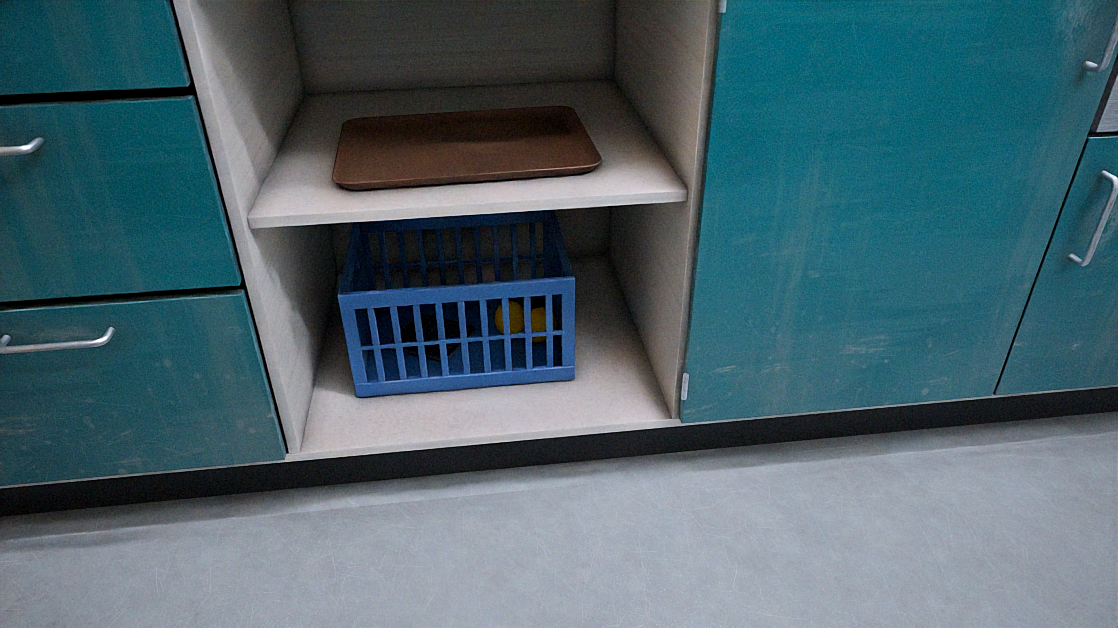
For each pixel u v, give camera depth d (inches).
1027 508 52.88
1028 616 45.86
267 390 47.93
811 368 52.09
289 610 46.84
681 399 52.79
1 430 47.05
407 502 54.04
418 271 72.01
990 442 58.39
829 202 45.58
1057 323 52.57
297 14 59.72
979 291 50.36
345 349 61.62
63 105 37.73
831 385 53.10
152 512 53.61
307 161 50.39
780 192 44.85
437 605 46.98
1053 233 48.73
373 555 50.22
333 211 43.97
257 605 47.17
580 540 51.02
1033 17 41.19
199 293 44.33
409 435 52.98
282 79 55.00
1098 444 58.07
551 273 64.28
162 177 40.13
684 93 45.10
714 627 45.47
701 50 41.39
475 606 46.88
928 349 52.43
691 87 43.66
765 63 40.75
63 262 41.92
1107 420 60.31
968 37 41.33
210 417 48.37
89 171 39.53
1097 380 55.84
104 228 41.19
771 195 44.88
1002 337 52.65
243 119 44.36
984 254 48.86
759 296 48.51
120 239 41.62
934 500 53.58
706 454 57.68
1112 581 47.86
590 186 46.44
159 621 46.34
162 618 46.51
